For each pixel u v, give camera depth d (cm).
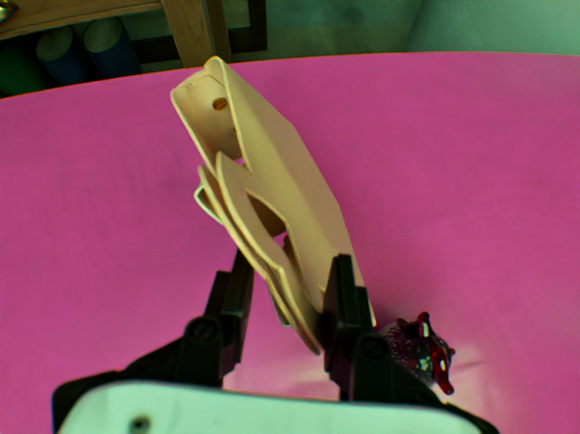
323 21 140.6
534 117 46.5
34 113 44.5
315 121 44.9
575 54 56.0
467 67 48.6
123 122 44.2
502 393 35.5
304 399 8.2
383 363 10.7
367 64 48.0
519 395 35.4
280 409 7.8
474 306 38.4
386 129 44.9
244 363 36.1
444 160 43.8
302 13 141.7
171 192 41.5
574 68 50.1
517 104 47.1
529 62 49.7
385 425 7.6
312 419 7.6
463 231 41.1
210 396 7.8
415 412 7.9
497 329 37.6
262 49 133.9
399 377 11.0
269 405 7.8
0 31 49.5
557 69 49.7
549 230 41.4
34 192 41.1
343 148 43.9
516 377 36.0
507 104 47.0
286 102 45.7
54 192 41.1
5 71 85.5
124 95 45.5
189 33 57.7
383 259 39.8
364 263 39.6
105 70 93.5
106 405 7.3
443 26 74.2
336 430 7.4
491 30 63.2
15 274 37.9
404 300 38.5
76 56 91.4
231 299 12.0
